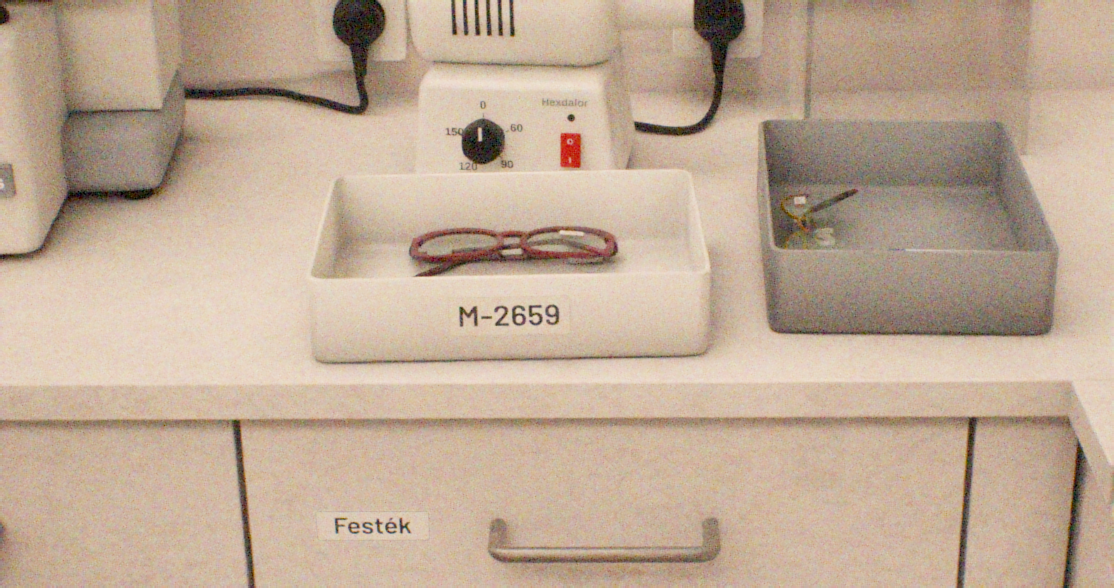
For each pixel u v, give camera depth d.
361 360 1.170
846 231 1.336
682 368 1.160
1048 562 1.209
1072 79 1.606
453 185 1.303
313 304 1.156
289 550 1.217
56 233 1.362
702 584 1.220
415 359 1.170
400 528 1.208
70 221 1.382
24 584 1.231
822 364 1.162
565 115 1.370
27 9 1.325
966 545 1.206
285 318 1.231
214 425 1.181
